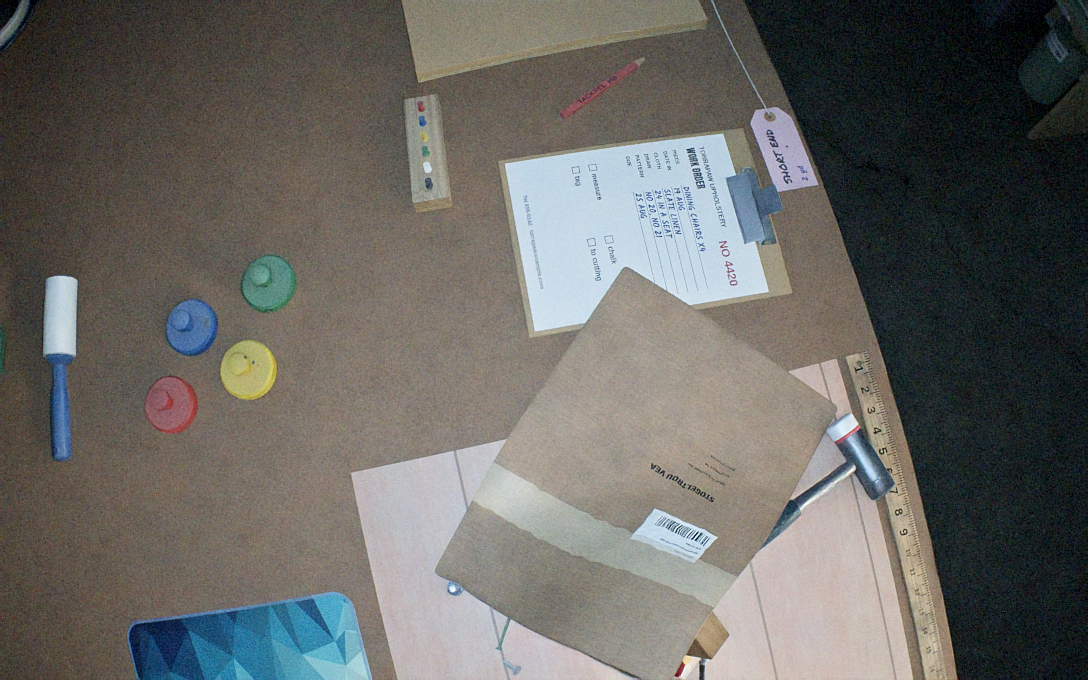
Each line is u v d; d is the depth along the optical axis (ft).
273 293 2.930
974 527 5.626
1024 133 6.608
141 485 2.783
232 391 2.828
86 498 2.761
